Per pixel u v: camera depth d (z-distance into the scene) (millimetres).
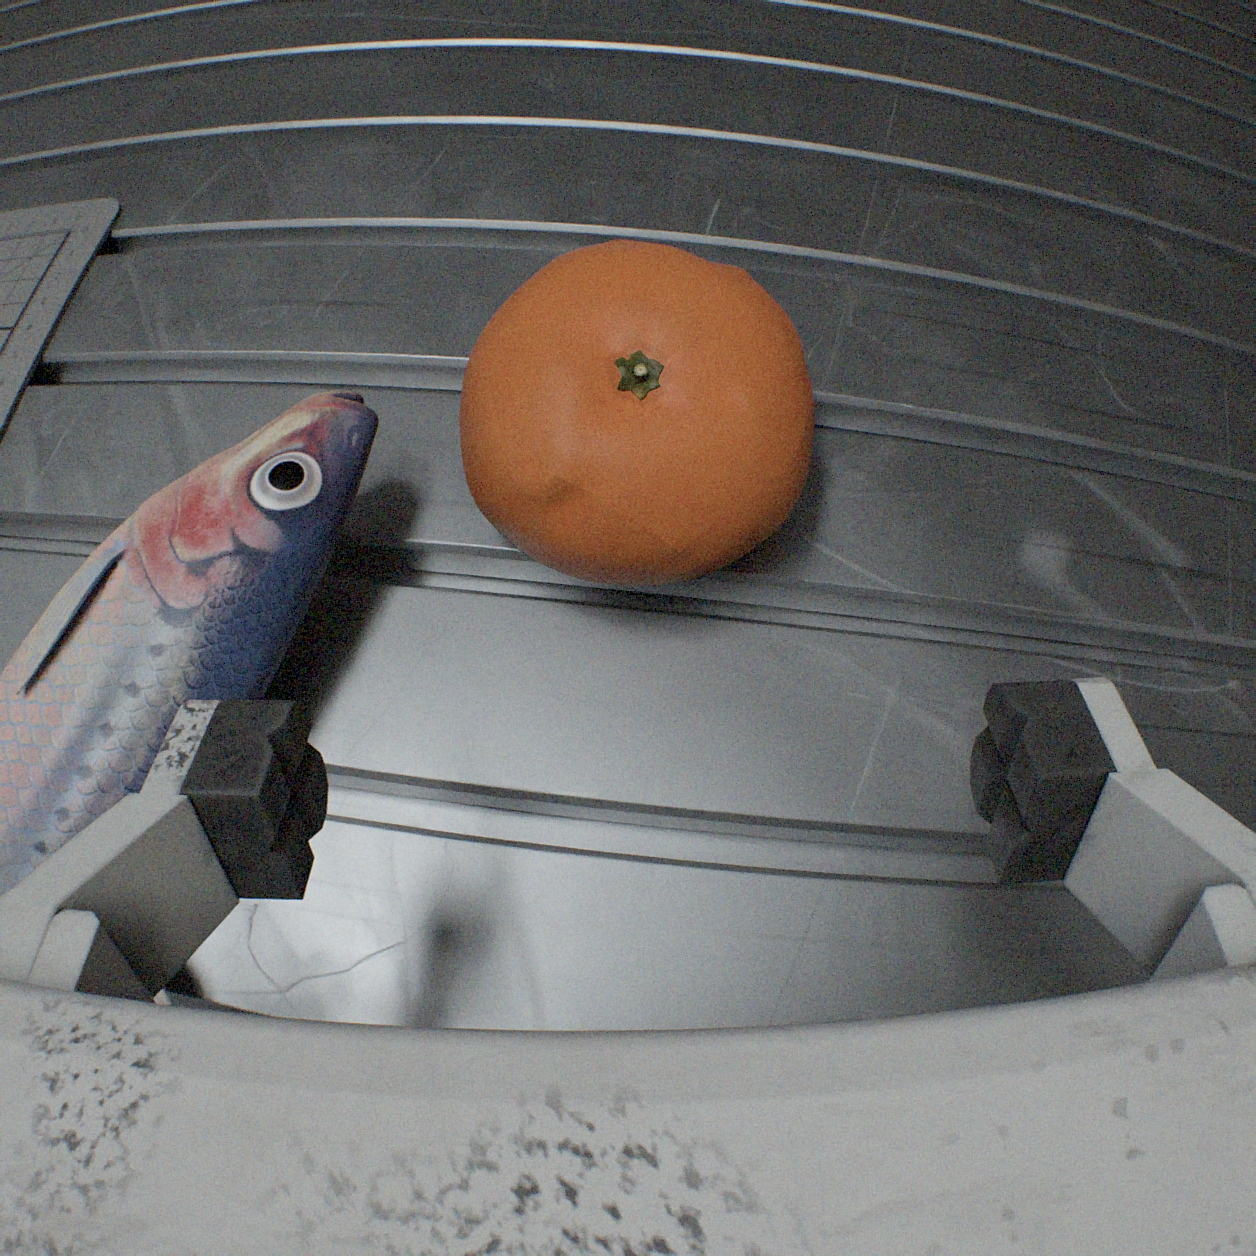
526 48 284
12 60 303
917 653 193
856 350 225
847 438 214
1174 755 184
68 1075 58
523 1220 52
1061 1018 61
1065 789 93
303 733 109
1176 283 243
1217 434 220
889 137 262
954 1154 54
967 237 244
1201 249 260
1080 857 98
